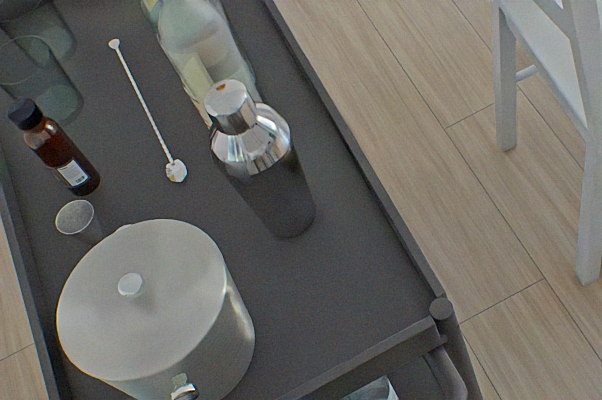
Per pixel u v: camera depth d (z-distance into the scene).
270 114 0.936
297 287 1.027
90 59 1.288
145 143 1.186
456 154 2.067
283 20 1.202
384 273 1.013
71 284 0.924
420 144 2.103
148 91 1.234
